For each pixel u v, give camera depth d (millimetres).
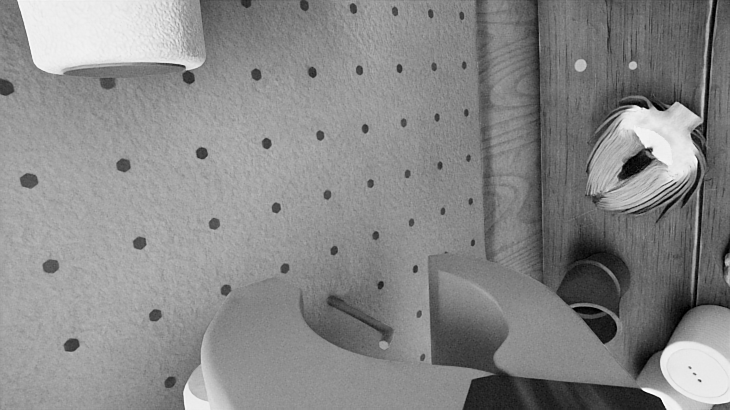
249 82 258
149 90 224
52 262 203
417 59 346
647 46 424
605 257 480
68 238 207
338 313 318
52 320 205
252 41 257
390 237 345
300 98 281
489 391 82
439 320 150
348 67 304
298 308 120
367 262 332
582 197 501
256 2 257
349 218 316
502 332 110
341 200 310
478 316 127
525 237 530
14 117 190
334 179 305
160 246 235
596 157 421
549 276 550
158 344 238
